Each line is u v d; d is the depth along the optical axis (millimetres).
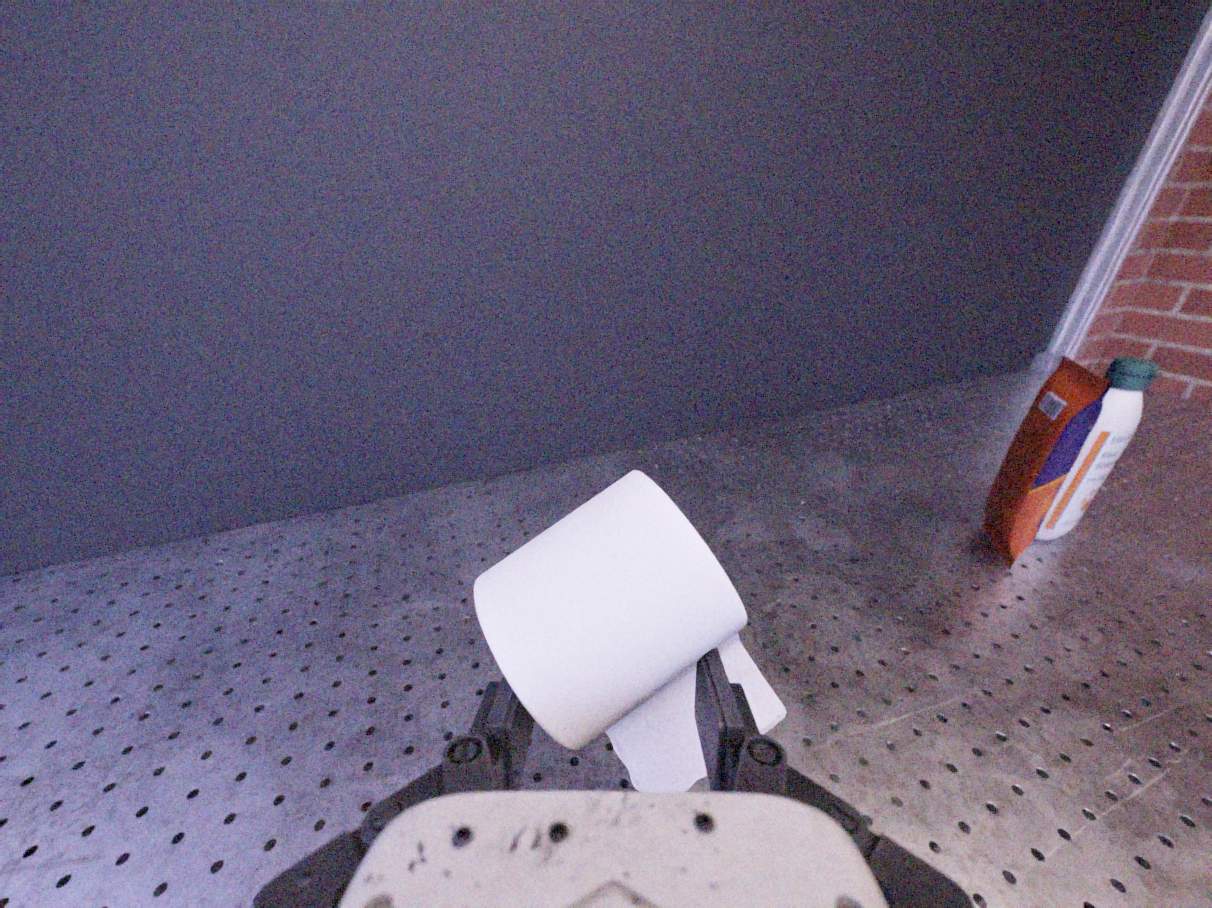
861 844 108
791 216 609
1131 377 414
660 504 156
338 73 383
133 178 366
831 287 690
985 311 858
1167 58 739
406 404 529
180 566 466
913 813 277
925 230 710
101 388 418
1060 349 981
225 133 374
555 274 526
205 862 257
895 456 663
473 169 450
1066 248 864
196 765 302
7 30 312
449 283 488
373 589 438
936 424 758
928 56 579
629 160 501
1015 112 672
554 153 470
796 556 479
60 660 371
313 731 321
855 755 306
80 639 389
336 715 331
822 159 588
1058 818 275
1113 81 717
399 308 481
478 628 398
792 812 95
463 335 518
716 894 80
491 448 596
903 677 356
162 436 453
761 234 604
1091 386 381
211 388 450
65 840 266
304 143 395
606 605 144
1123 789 288
